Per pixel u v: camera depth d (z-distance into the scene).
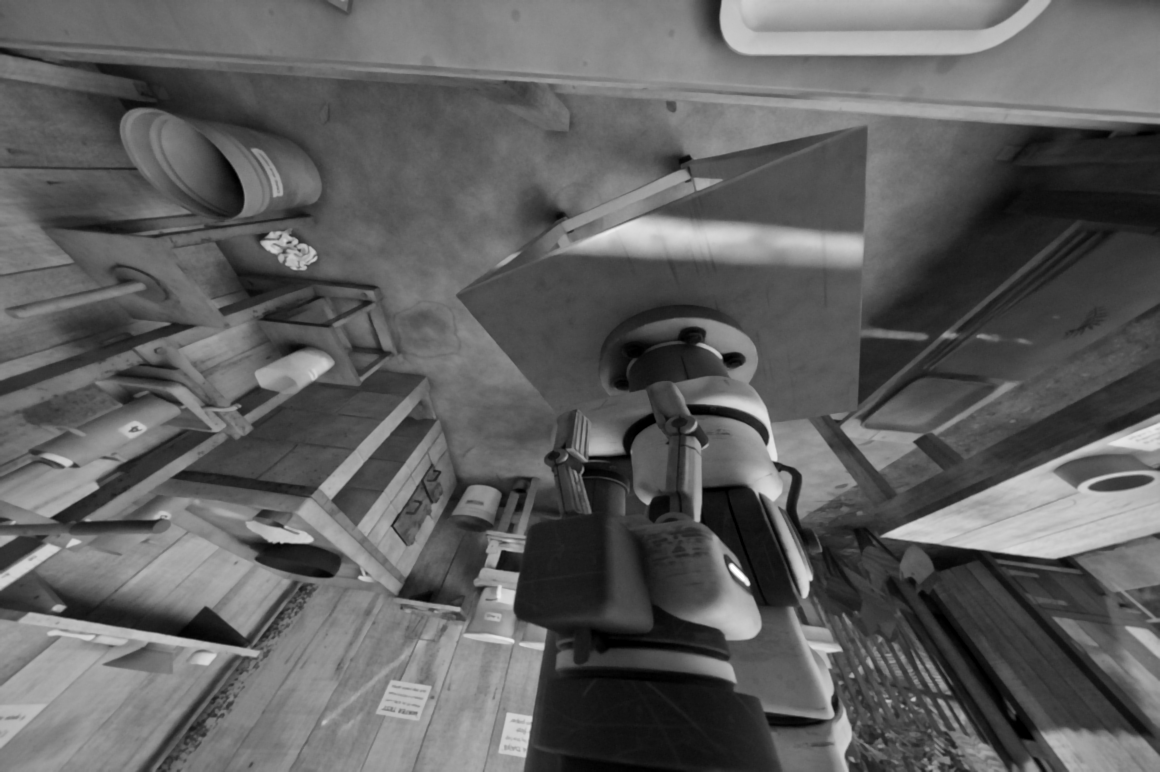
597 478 0.316
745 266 0.331
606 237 0.326
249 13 0.226
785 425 1.618
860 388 1.398
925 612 2.314
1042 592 1.957
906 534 0.993
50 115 0.830
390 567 1.673
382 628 1.940
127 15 0.234
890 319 1.161
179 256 1.137
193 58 0.312
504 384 1.638
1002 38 0.189
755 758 0.056
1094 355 1.170
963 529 0.933
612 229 0.322
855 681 2.090
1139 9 0.184
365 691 1.707
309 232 1.176
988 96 0.214
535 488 2.217
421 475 1.824
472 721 1.642
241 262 1.300
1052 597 1.936
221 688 1.517
